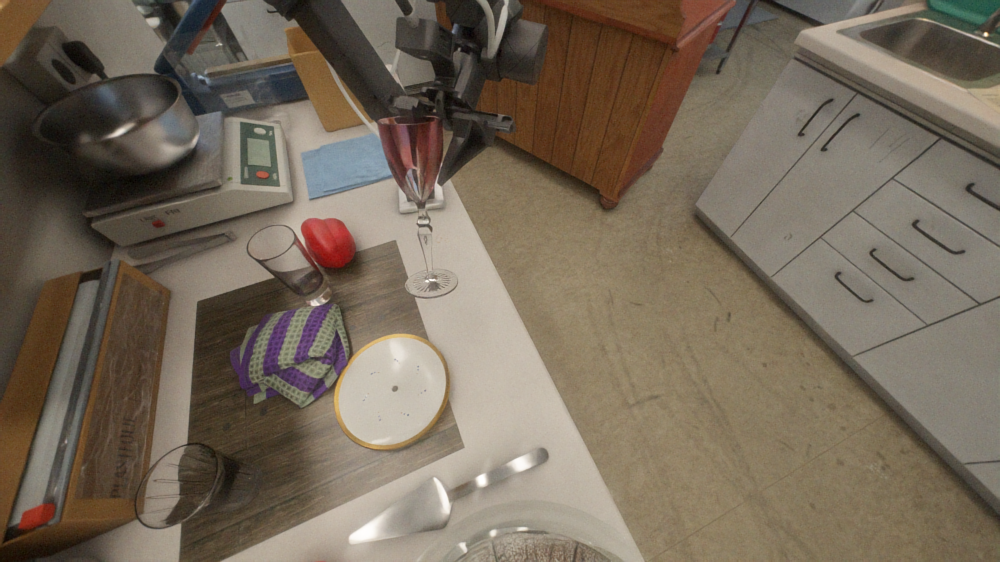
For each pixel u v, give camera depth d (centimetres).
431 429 44.8
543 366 49.7
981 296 96.5
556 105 166.2
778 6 346.6
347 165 73.4
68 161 59.0
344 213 66.2
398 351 50.0
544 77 160.7
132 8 95.3
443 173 39.8
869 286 120.0
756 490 117.2
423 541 38.5
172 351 50.8
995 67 106.2
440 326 53.1
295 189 69.9
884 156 105.4
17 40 32.1
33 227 49.6
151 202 58.2
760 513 113.6
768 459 122.4
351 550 38.0
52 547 36.1
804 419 129.8
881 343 122.3
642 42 124.4
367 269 58.9
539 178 204.4
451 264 59.6
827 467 121.0
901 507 114.6
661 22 114.8
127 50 86.4
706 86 261.9
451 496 40.4
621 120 149.1
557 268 168.3
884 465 121.4
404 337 50.4
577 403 133.0
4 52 30.4
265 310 54.5
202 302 55.3
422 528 38.3
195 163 60.7
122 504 38.0
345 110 78.1
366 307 54.8
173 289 56.7
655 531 111.0
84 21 74.9
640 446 124.7
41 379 39.7
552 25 142.3
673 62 127.9
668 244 176.6
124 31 87.9
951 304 102.6
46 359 41.1
